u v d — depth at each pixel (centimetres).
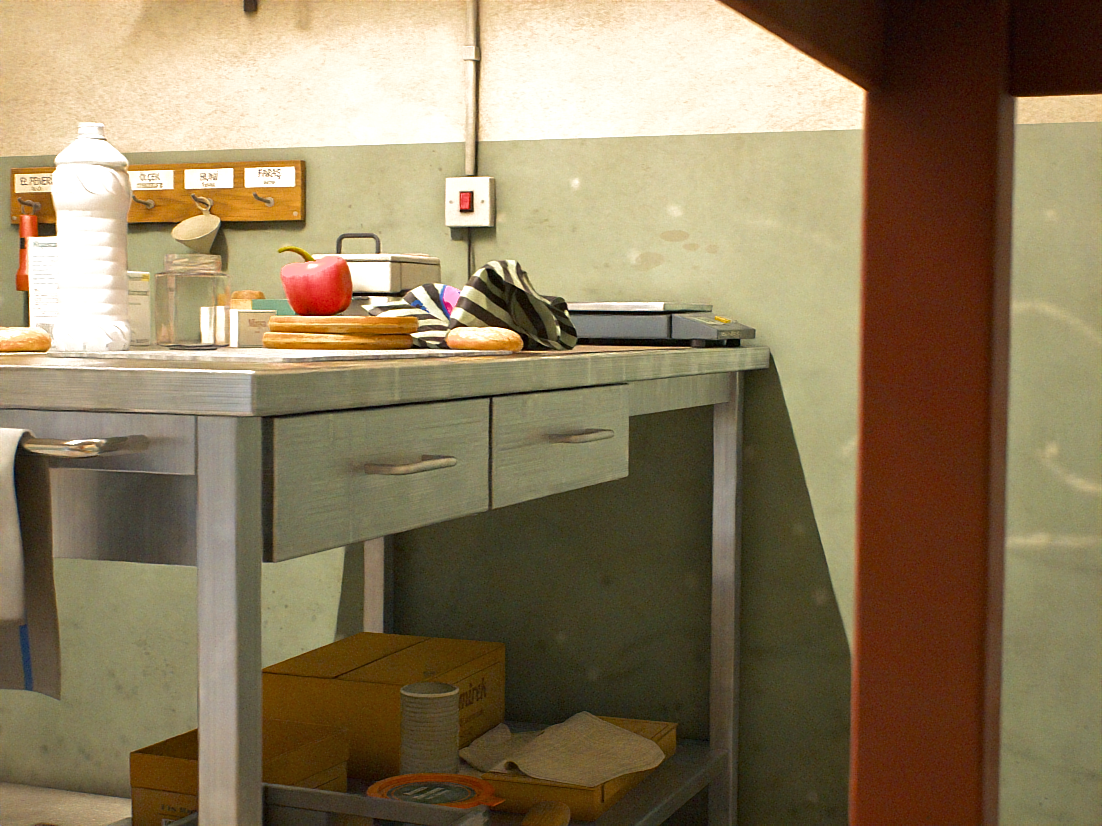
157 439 145.5
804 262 284.1
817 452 284.9
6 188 342.7
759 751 291.1
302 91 317.1
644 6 292.1
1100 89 38.2
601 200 296.7
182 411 140.8
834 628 285.3
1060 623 271.8
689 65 289.7
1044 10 38.5
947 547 38.5
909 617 38.9
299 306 201.4
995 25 37.6
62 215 193.4
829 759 286.7
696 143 289.9
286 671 268.6
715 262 289.7
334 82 314.6
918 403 38.6
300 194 316.0
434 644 291.8
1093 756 271.0
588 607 301.2
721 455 283.0
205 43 324.2
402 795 213.7
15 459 144.1
